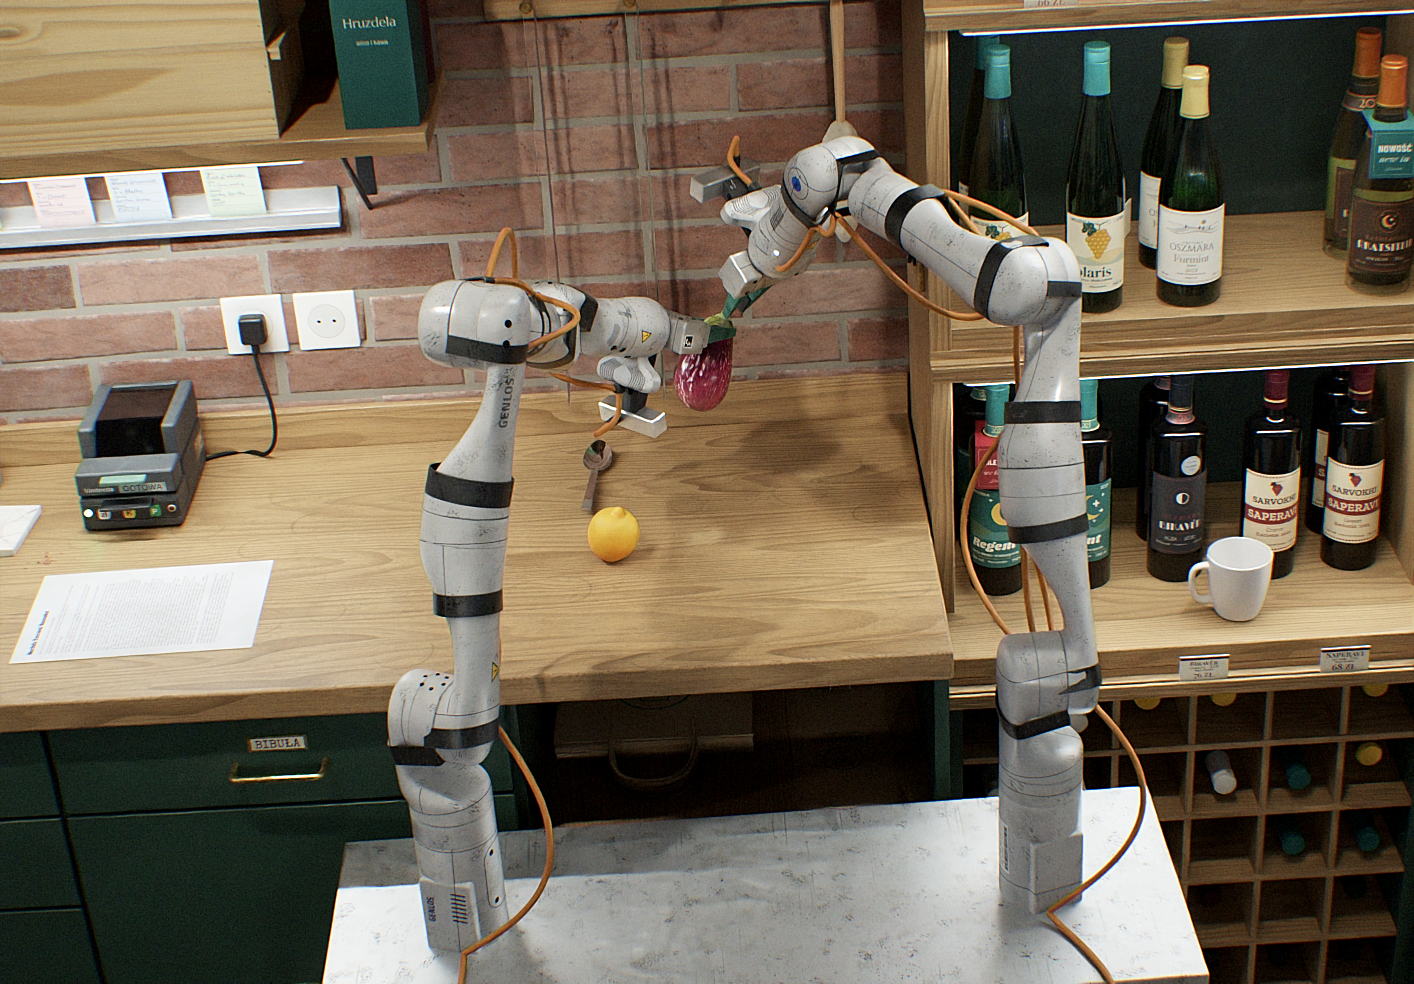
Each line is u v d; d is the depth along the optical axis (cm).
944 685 286.3
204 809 290.4
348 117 287.6
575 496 316.9
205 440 332.1
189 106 284.8
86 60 281.7
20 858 292.7
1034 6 271.3
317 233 319.1
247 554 307.7
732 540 304.3
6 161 286.3
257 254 320.5
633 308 285.8
